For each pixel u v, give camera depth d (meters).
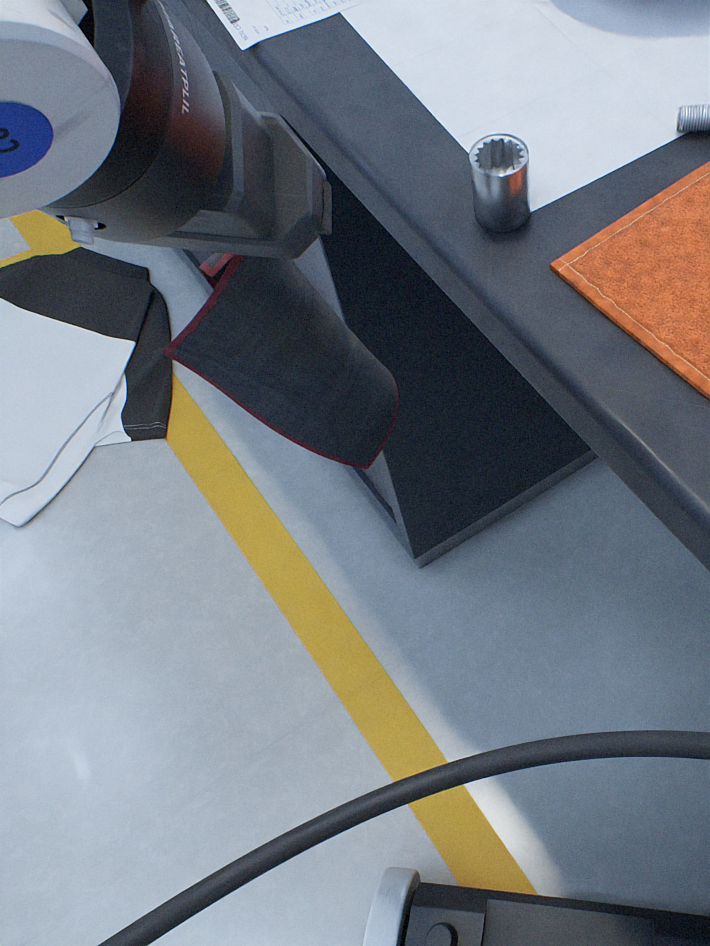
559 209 0.625
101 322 1.922
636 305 0.573
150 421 1.789
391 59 0.707
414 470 1.342
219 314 0.489
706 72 0.690
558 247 0.607
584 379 0.550
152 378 1.843
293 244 0.386
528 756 0.158
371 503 1.669
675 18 0.723
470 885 1.345
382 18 0.731
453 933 1.100
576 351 0.561
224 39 0.764
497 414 1.369
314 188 0.378
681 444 0.523
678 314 0.569
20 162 0.219
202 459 1.753
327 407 0.563
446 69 0.700
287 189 0.374
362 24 0.728
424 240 0.625
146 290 1.959
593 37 0.715
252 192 0.349
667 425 0.530
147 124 0.272
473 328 1.166
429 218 0.623
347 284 0.970
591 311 0.577
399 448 1.271
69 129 0.219
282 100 0.721
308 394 0.548
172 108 0.281
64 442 1.769
